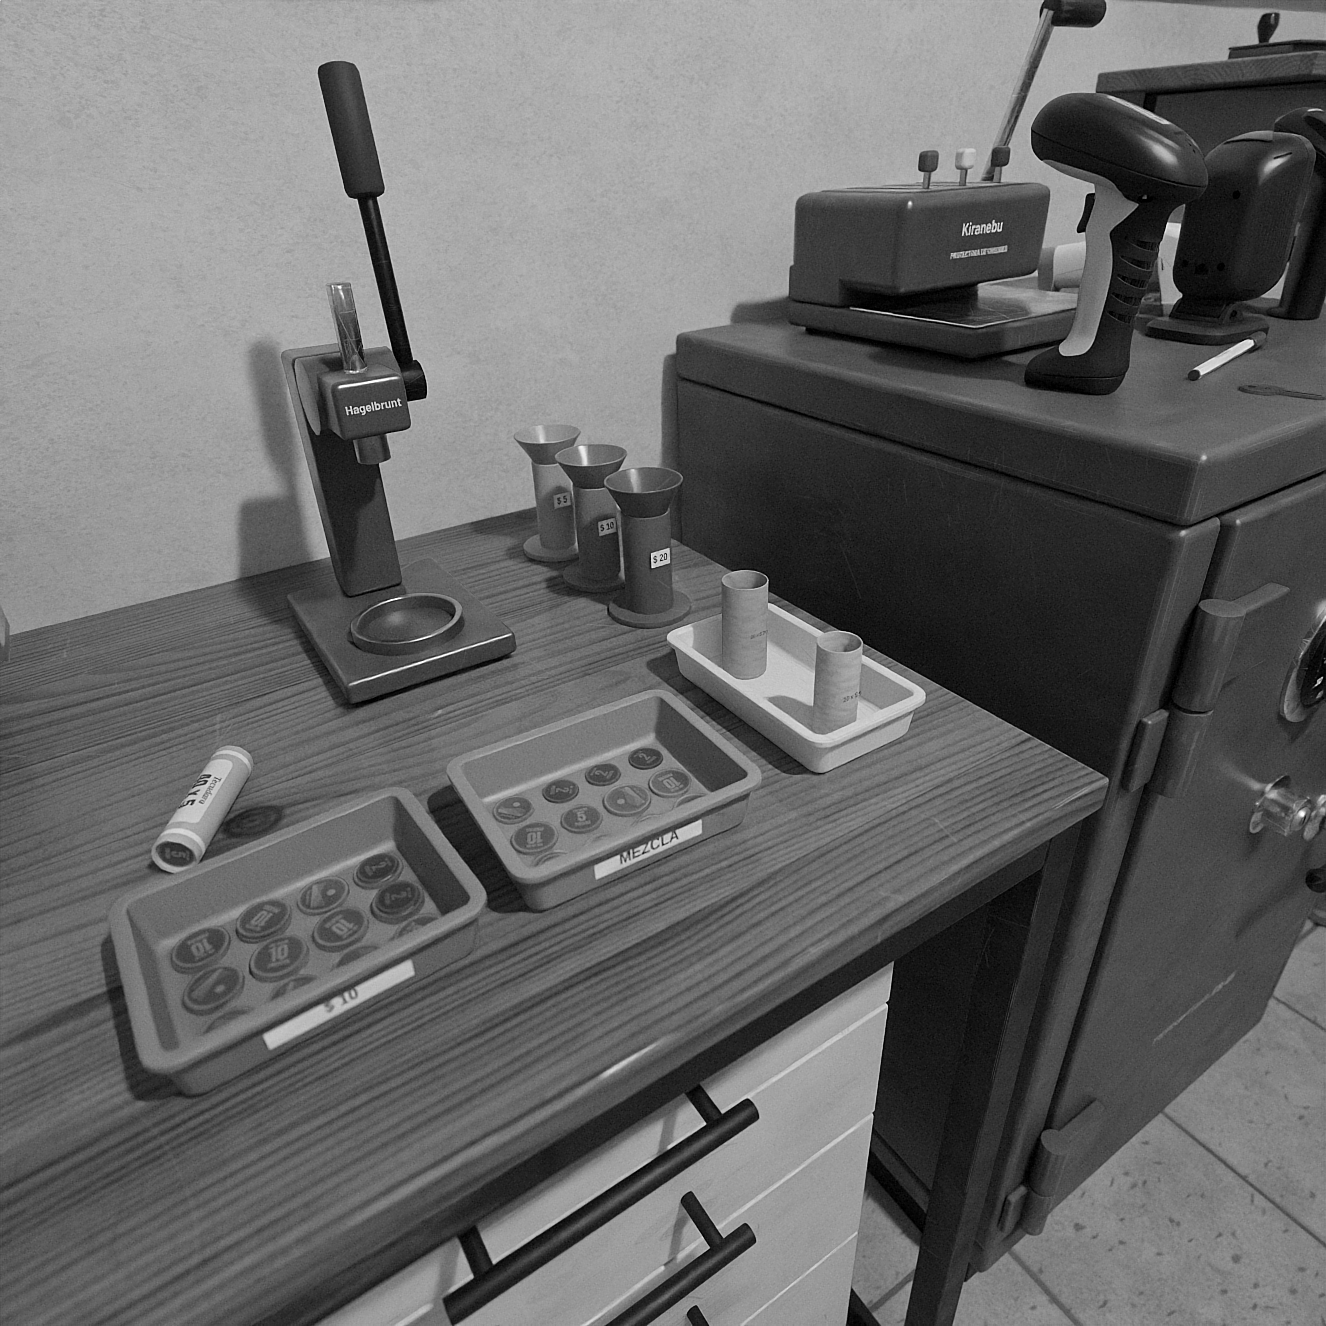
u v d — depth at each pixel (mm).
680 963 385
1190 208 721
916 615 715
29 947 409
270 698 592
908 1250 1013
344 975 347
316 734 553
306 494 777
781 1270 665
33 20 566
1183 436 519
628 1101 365
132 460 694
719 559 939
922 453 662
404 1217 308
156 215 640
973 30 960
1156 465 512
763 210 909
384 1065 348
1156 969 804
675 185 846
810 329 856
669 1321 595
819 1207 656
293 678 614
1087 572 571
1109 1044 819
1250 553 553
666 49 790
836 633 509
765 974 378
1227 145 700
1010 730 526
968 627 672
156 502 715
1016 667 644
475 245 769
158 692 605
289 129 663
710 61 816
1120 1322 944
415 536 838
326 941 394
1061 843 497
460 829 469
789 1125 574
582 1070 342
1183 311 762
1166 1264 990
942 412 631
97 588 717
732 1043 392
